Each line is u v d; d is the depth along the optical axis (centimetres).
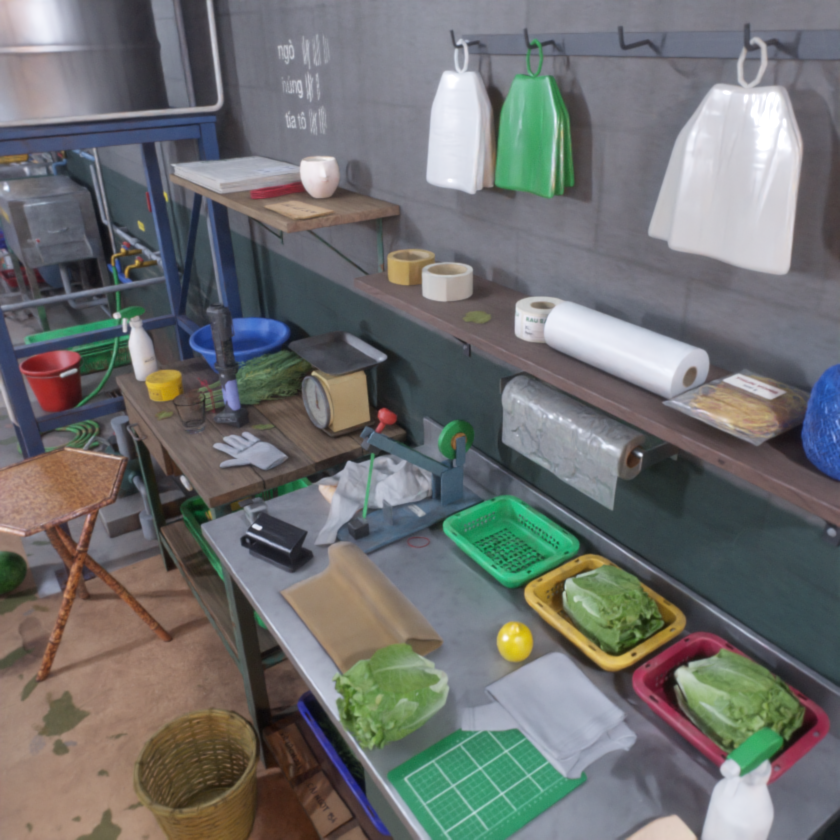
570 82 120.7
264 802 188.2
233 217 268.6
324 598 139.6
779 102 88.5
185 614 249.9
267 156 228.5
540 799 103.3
